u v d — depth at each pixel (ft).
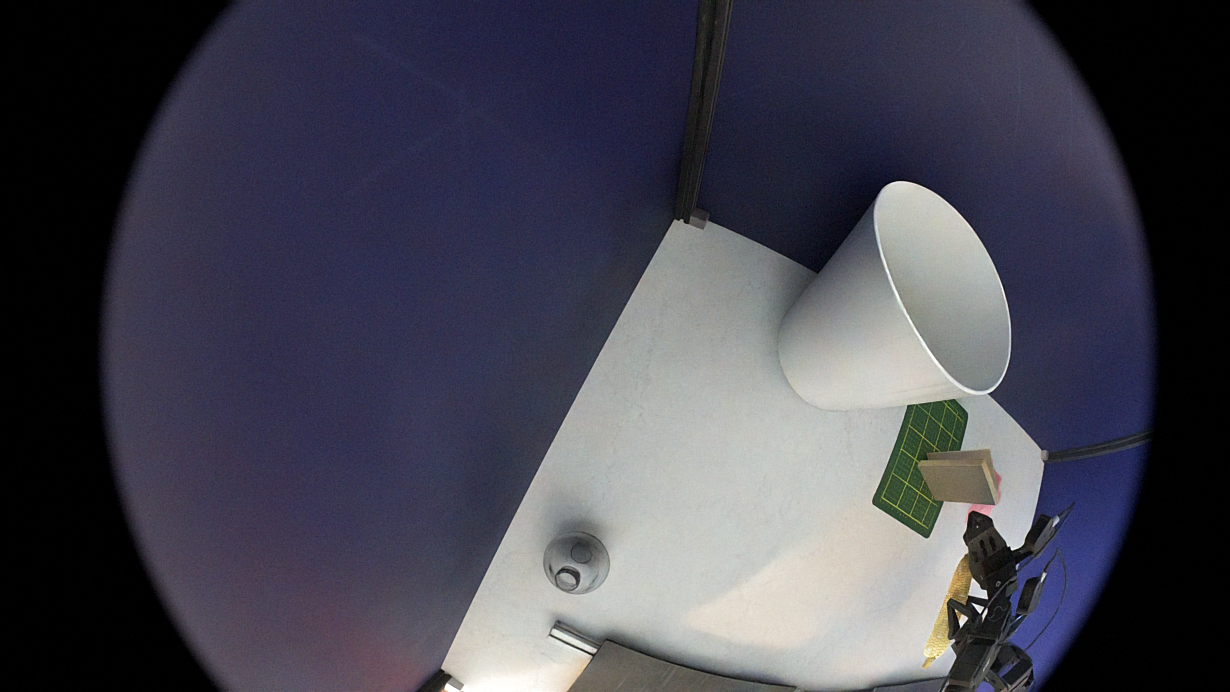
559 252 0.794
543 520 1.475
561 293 0.923
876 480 1.428
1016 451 1.304
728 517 1.445
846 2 0.421
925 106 0.570
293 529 0.259
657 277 1.803
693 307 1.746
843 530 1.370
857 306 0.876
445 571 0.881
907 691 0.766
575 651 1.177
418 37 0.188
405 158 0.286
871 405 1.118
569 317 1.069
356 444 0.386
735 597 1.317
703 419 1.585
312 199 0.197
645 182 1.122
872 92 0.677
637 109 0.756
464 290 0.524
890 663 0.998
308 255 0.222
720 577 1.357
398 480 0.520
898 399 0.915
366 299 0.330
